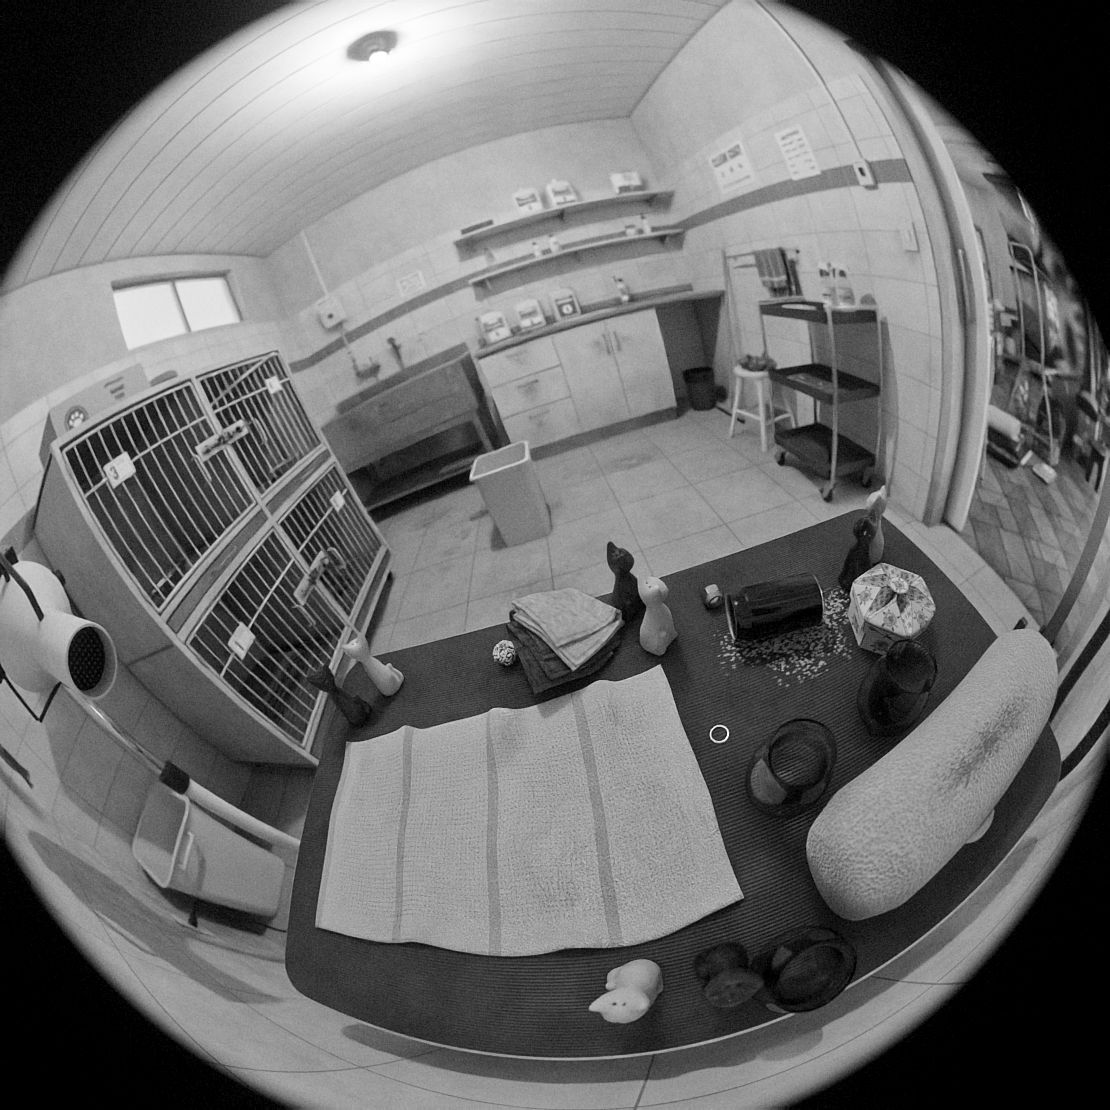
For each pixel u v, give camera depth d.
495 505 1.782
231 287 1.625
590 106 1.259
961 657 0.237
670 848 0.261
